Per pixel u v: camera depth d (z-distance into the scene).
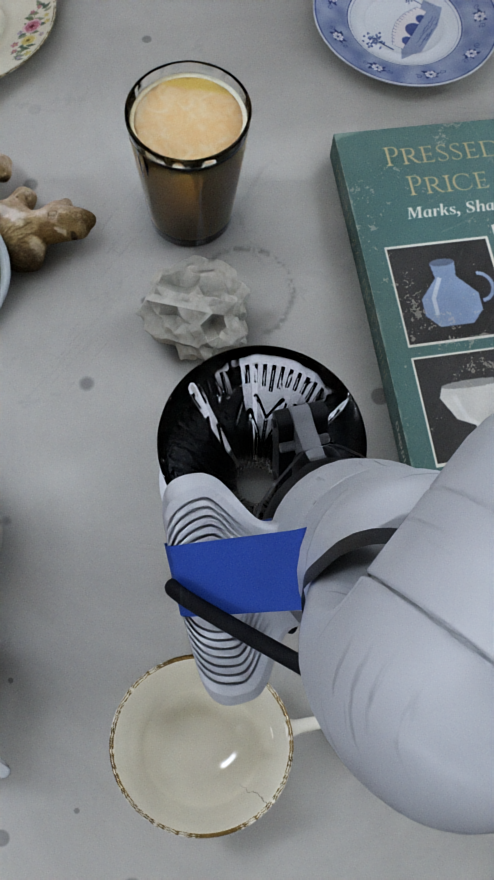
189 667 0.554
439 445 0.626
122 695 0.596
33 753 0.583
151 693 0.558
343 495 0.330
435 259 0.669
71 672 0.600
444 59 0.746
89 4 0.767
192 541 0.387
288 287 0.689
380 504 0.307
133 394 0.660
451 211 0.682
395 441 0.653
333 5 0.755
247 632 0.358
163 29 0.760
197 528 0.387
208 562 0.375
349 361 0.672
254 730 0.576
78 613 0.612
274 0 0.774
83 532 0.629
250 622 0.389
